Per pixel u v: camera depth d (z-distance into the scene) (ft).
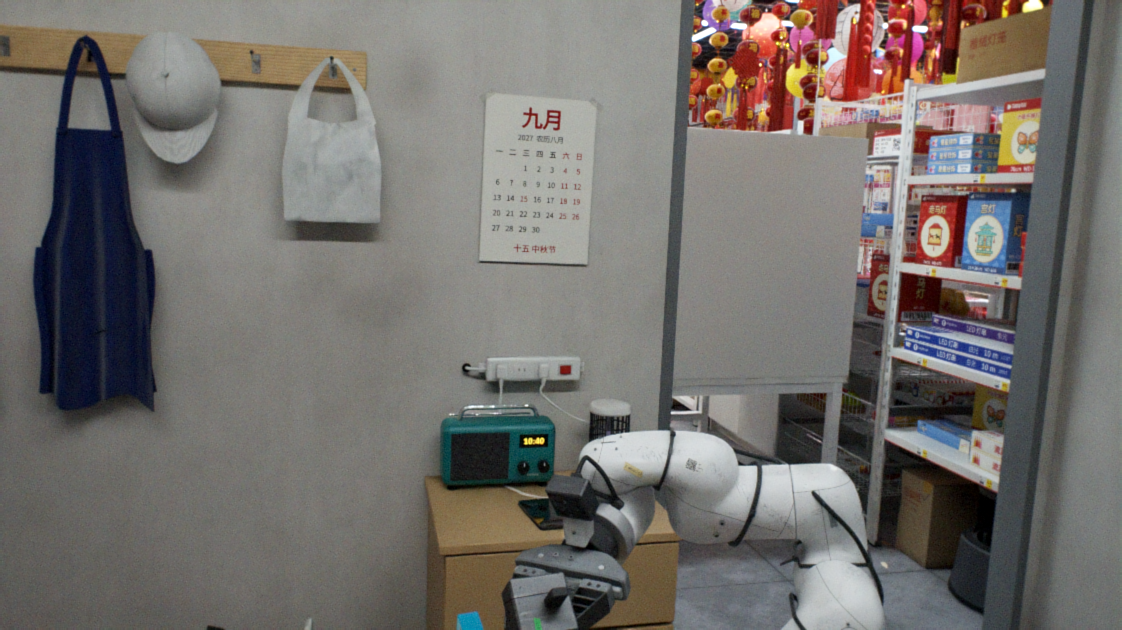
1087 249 7.371
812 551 2.881
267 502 6.165
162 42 5.242
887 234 11.206
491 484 6.251
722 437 16.196
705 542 2.960
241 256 5.884
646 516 3.004
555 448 6.622
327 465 6.228
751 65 17.428
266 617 6.283
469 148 6.141
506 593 1.874
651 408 6.763
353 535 6.348
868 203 14.634
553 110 6.218
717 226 10.290
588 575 2.698
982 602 9.420
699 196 10.174
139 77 5.208
